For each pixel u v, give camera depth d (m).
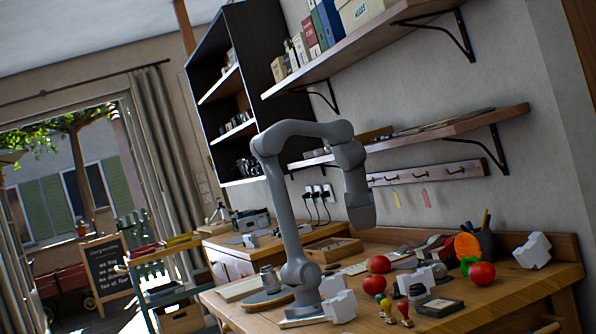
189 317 4.837
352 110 2.627
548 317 1.522
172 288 4.826
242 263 3.115
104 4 4.866
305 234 3.004
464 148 1.945
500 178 1.814
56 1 4.415
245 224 3.853
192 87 4.179
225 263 3.583
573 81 1.526
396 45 2.145
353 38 1.854
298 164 2.722
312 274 1.790
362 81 2.464
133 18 5.534
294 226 1.832
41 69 6.120
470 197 1.991
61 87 6.163
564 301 1.577
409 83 2.140
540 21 1.512
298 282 1.802
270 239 3.200
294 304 1.861
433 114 2.056
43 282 8.337
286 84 2.507
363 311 1.751
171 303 5.183
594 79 1.545
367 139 2.217
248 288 2.452
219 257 3.716
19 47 5.220
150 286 9.440
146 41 6.415
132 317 7.340
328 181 3.121
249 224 3.850
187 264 6.218
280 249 2.922
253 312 2.123
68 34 5.349
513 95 1.654
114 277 7.968
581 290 1.603
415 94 2.125
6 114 6.003
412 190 2.341
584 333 1.632
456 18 1.776
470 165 1.901
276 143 1.819
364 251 2.629
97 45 6.055
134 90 6.180
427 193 2.242
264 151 1.809
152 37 6.434
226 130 4.042
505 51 1.631
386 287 1.938
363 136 2.214
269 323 1.918
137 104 6.200
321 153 2.641
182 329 4.814
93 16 5.081
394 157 2.399
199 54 3.866
